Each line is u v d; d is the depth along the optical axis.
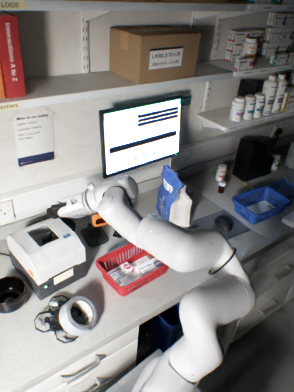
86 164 1.552
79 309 1.159
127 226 0.898
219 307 0.630
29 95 1.066
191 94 1.735
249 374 2.002
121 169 1.465
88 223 1.493
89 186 0.970
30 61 1.200
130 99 1.528
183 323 0.635
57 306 1.192
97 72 1.348
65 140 1.430
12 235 1.226
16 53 0.982
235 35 1.612
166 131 1.553
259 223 1.680
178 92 1.677
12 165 1.342
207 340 0.607
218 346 0.619
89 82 1.228
